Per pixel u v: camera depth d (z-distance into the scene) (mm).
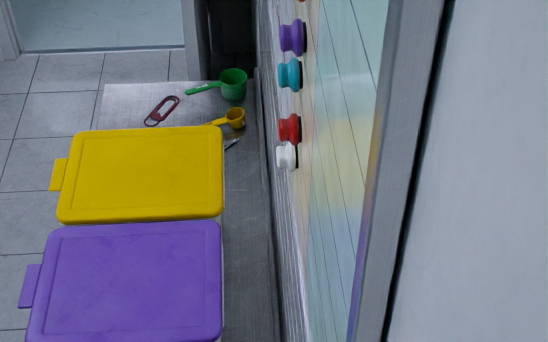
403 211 297
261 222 1620
